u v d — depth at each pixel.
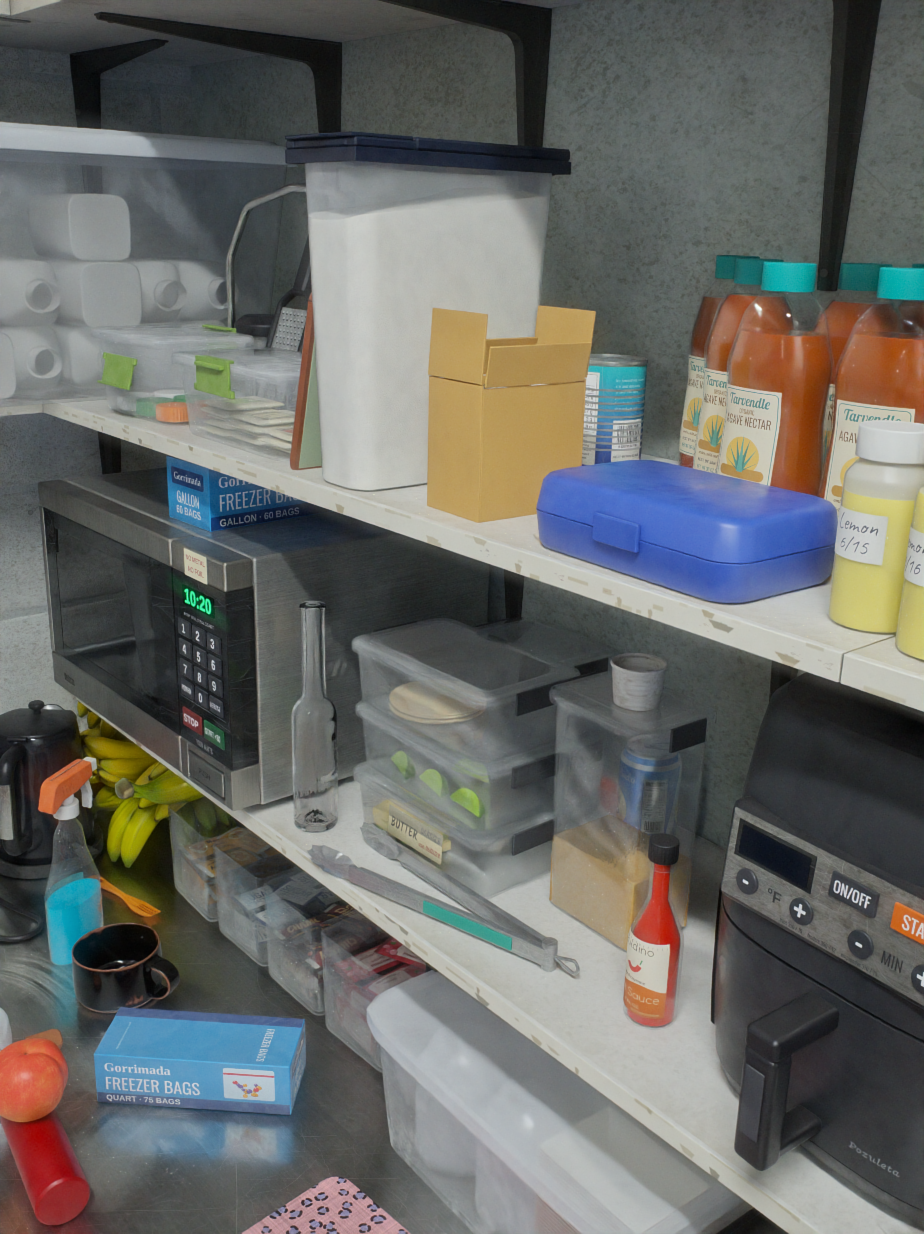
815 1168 0.883
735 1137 0.829
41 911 1.772
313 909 1.734
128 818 1.883
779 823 0.843
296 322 1.510
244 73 1.805
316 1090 1.423
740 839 0.868
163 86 1.904
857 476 0.733
